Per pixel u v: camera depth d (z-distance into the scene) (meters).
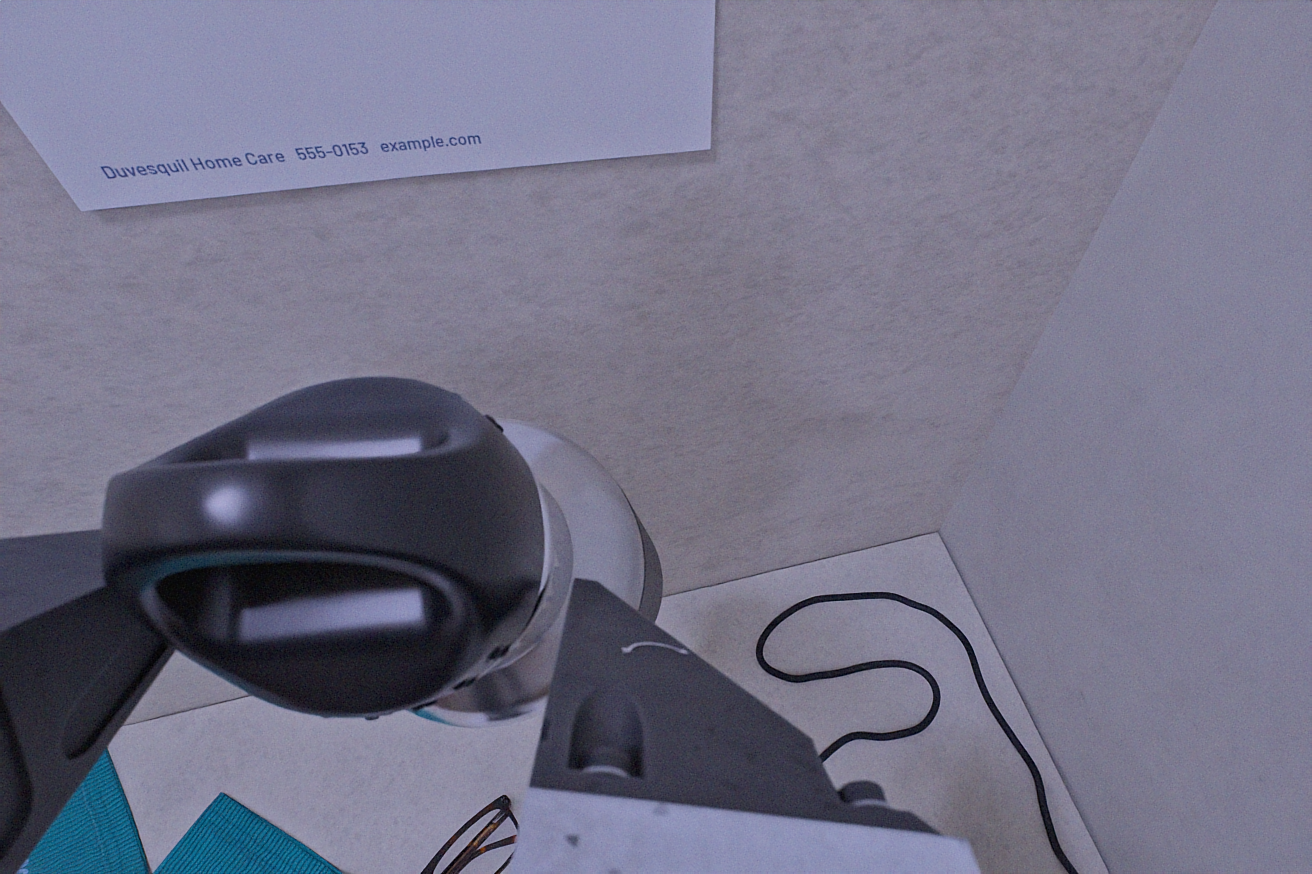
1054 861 0.494
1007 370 0.470
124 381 0.300
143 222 0.252
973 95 0.302
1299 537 0.311
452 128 0.254
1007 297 0.412
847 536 0.600
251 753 0.513
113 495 0.075
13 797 0.078
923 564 0.619
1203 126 0.315
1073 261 0.403
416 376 0.340
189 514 0.070
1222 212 0.315
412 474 0.081
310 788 0.502
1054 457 0.462
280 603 0.094
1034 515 0.496
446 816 0.495
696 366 0.387
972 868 0.068
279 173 0.249
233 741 0.517
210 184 0.246
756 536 0.557
